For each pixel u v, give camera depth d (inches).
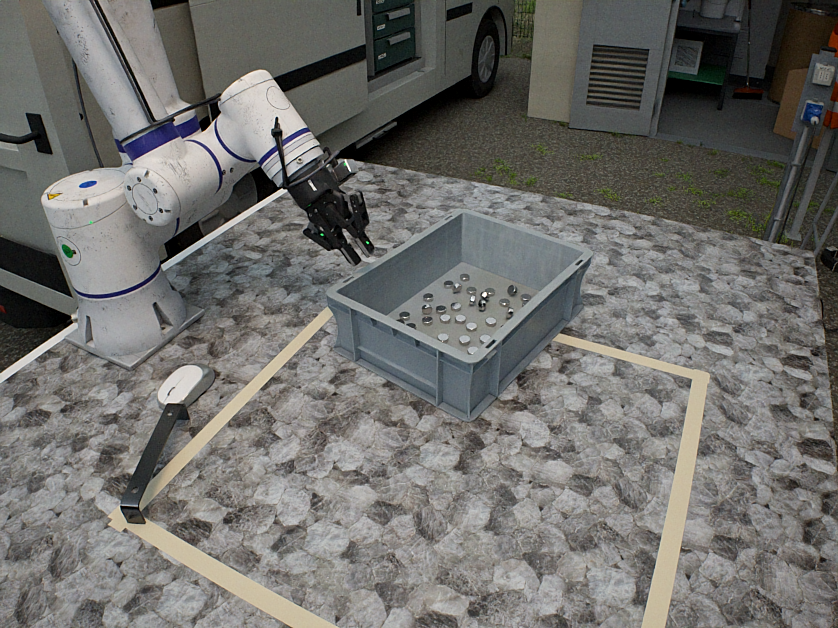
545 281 45.51
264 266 50.31
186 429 35.05
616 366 39.13
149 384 38.34
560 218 56.71
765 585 26.03
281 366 39.69
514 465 32.58
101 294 38.02
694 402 36.17
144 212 34.98
